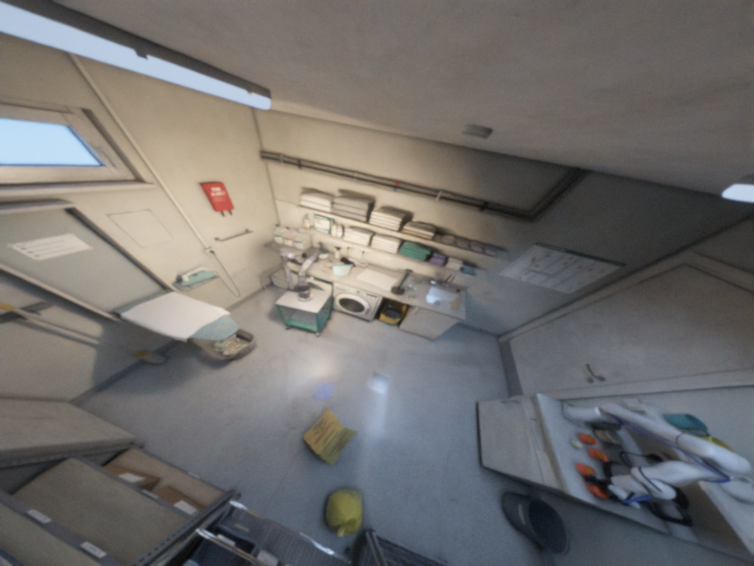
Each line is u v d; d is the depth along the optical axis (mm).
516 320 2459
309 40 311
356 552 1128
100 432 1174
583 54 216
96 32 411
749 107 249
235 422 1522
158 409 1508
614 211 1328
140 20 367
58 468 926
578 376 1580
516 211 1477
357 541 1160
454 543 1216
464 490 1424
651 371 1208
